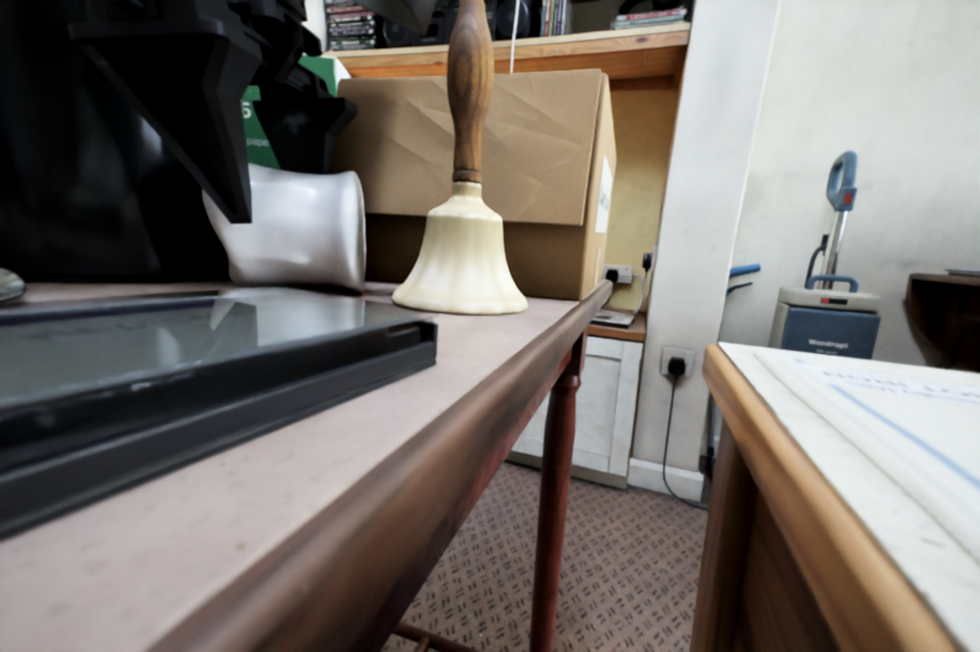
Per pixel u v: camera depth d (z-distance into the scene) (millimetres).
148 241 253
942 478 83
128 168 240
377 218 350
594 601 965
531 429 1417
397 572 73
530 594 969
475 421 103
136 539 54
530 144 294
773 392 130
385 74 1694
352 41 1578
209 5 178
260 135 407
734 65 1191
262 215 234
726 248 1258
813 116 1438
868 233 1438
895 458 90
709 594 185
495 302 231
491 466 250
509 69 1551
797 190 1479
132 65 200
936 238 1388
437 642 689
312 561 55
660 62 1430
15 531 54
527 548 1107
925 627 51
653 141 1592
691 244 1284
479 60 228
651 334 1357
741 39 1179
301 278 259
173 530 57
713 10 1190
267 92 292
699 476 1367
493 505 1269
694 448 1369
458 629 876
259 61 200
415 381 116
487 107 240
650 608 960
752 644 157
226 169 218
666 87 1548
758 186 1511
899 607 55
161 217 256
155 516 59
